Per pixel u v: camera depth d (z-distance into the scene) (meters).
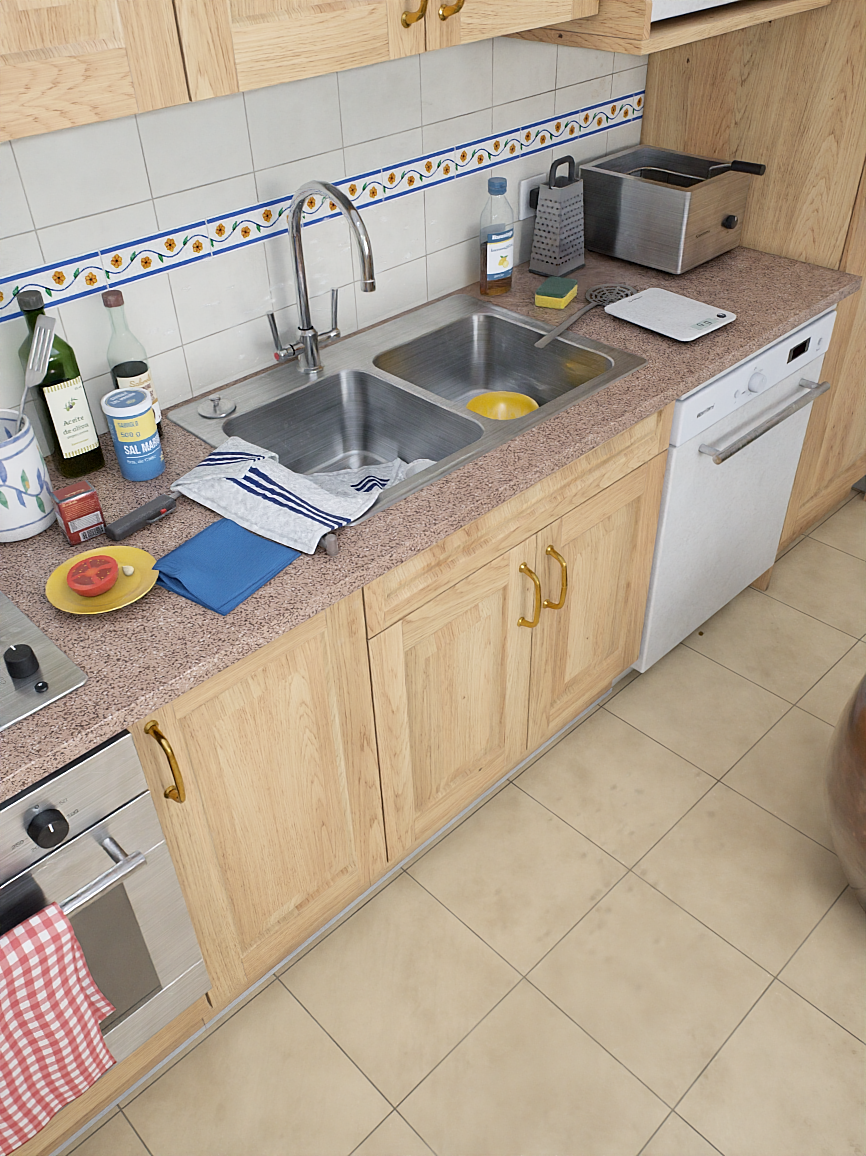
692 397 1.867
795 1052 1.693
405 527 1.418
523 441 1.605
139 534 1.423
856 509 2.992
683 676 2.433
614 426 1.652
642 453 1.848
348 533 1.410
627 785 2.164
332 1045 1.724
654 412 1.812
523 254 2.245
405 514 1.445
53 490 1.526
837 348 2.300
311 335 1.781
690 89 2.216
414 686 1.646
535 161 2.139
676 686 2.406
